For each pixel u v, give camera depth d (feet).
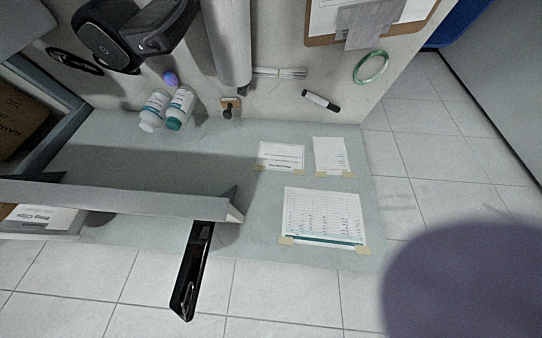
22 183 0.718
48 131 1.630
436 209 1.255
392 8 0.782
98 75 1.304
